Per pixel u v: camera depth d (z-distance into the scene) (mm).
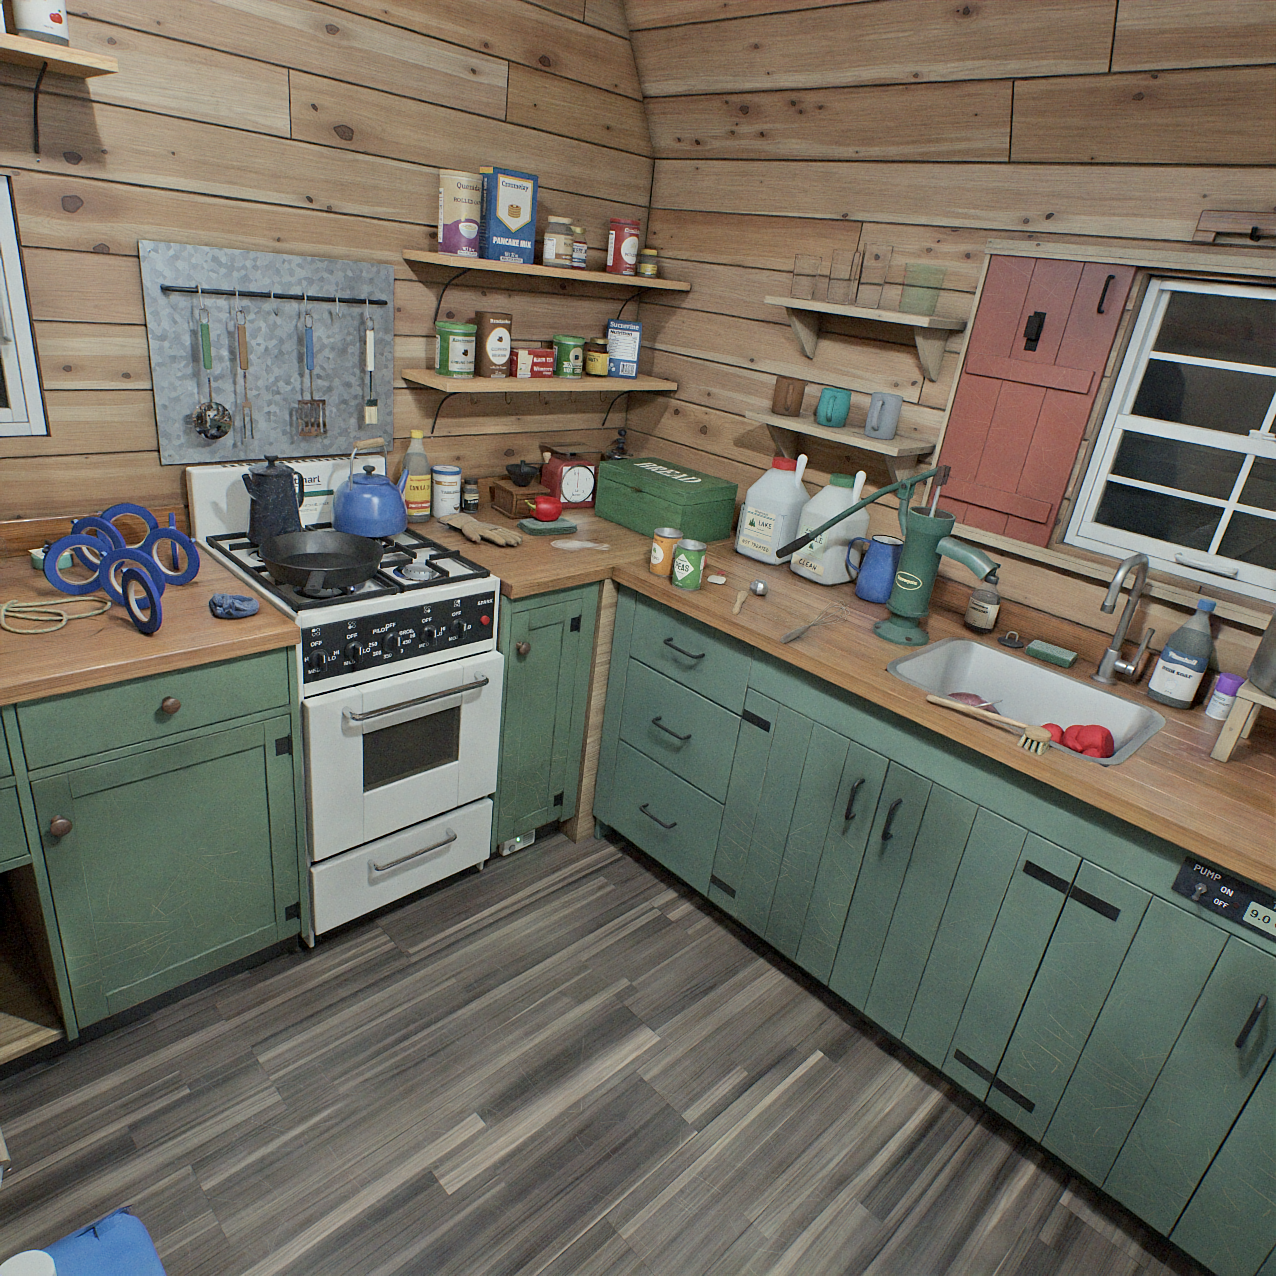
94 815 1585
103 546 1723
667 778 2332
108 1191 1547
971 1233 1658
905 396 2244
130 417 1933
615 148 2561
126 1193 1547
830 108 2170
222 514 2086
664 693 2272
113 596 1683
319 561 1932
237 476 2078
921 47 1930
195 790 1708
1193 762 1612
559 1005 2048
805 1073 1952
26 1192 1529
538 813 2471
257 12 1820
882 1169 1759
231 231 1937
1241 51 1557
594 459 2961
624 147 2579
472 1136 1722
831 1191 1703
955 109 1962
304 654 1778
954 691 2094
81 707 1493
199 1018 1900
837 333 2355
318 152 2002
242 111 1867
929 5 1866
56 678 1428
